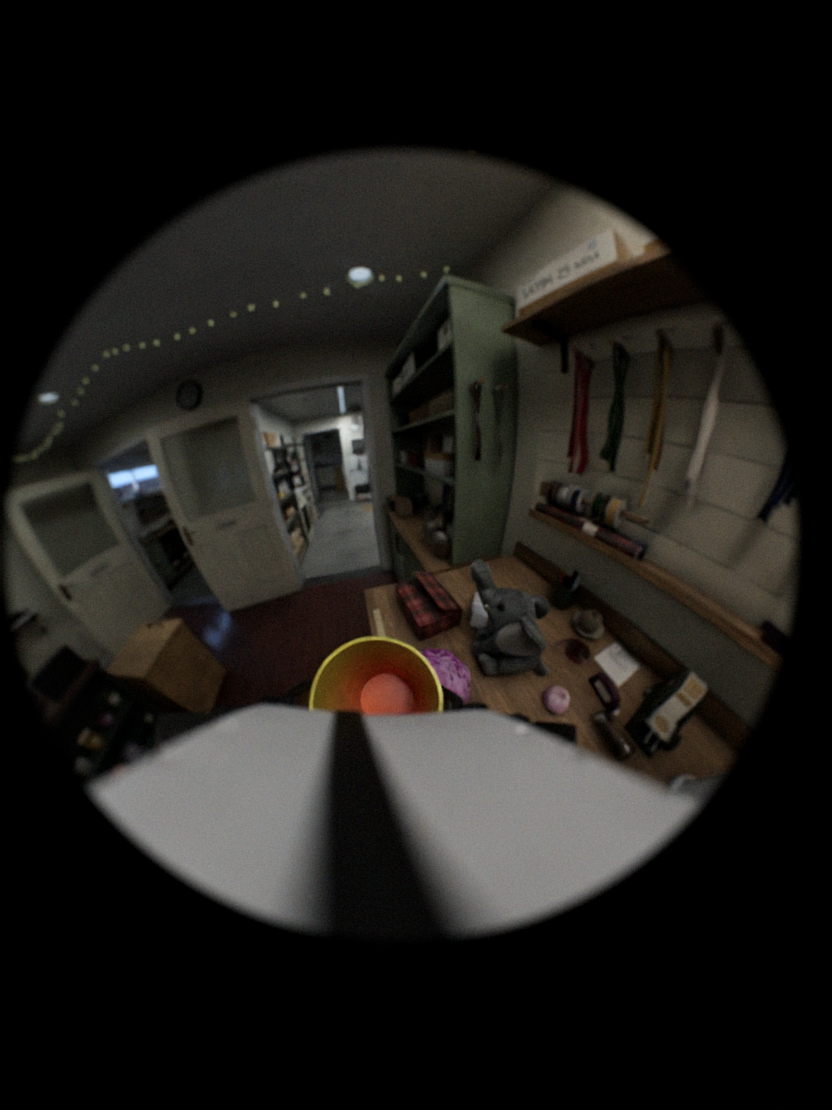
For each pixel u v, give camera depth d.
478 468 0.748
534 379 0.532
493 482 0.796
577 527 0.458
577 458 0.474
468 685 0.315
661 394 0.174
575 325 0.273
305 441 4.548
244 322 0.651
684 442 0.178
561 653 0.417
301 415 3.803
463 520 0.845
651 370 0.183
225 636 1.473
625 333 0.190
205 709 0.782
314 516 4.068
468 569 0.814
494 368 0.564
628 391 0.257
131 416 0.805
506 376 0.586
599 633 0.422
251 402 1.229
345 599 1.967
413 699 0.186
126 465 1.569
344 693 0.143
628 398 0.265
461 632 0.542
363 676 0.178
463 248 0.364
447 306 0.504
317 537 3.405
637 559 0.318
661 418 0.186
